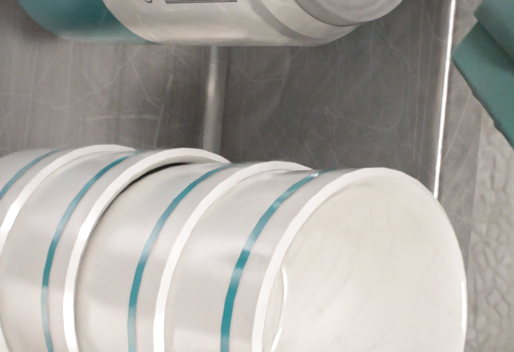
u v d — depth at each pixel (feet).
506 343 1.408
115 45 1.473
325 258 1.169
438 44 1.350
